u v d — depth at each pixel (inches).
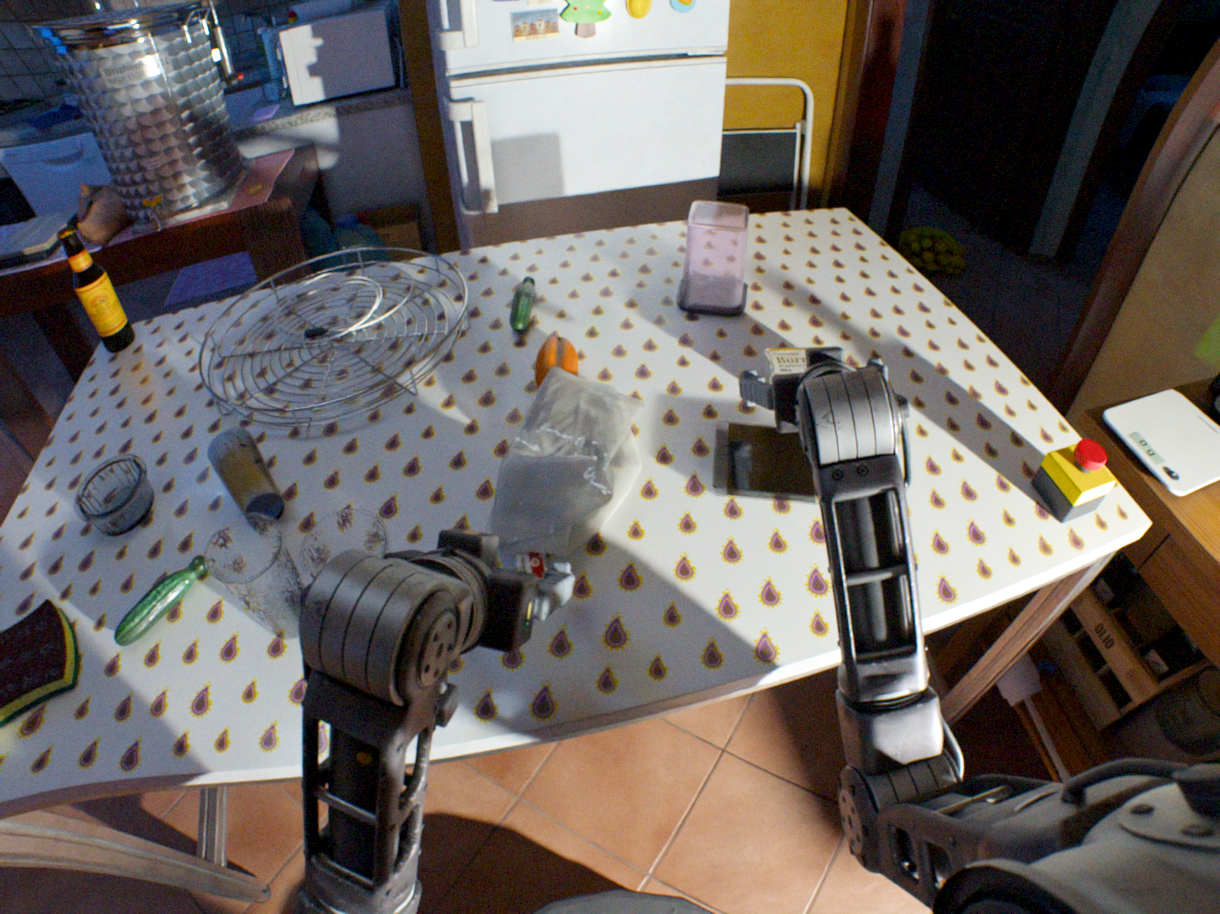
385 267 41.40
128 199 52.95
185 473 28.12
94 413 31.65
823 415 16.90
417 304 37.40
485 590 15.32
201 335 36.77
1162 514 26.35
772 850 42.83
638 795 46.59
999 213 109.40
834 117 78.27
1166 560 26.98
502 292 38.50
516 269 40.46
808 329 35.38
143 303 103.39
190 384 33.16
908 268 40.67
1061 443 28.65
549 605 17.75
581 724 20.50
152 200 51.75
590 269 40.23
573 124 47.54
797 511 26.19
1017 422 29.79
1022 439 28.91
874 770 16.34
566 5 40.74
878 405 16.54
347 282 39.71
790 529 25.54
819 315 36.39
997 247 111.61
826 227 44.71
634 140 49.99
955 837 10.34
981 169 111.04
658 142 50.81
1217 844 5.19
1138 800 6.63
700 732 50.30
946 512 25.86
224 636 21.92
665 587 23.76
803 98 75.70
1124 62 82.17
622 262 40.81
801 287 38.59
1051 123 91.53
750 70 71.80
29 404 62.15
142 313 100.72
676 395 31.45
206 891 33.12
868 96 71.20
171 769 17.87
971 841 9.69
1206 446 27.94
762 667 21.30
